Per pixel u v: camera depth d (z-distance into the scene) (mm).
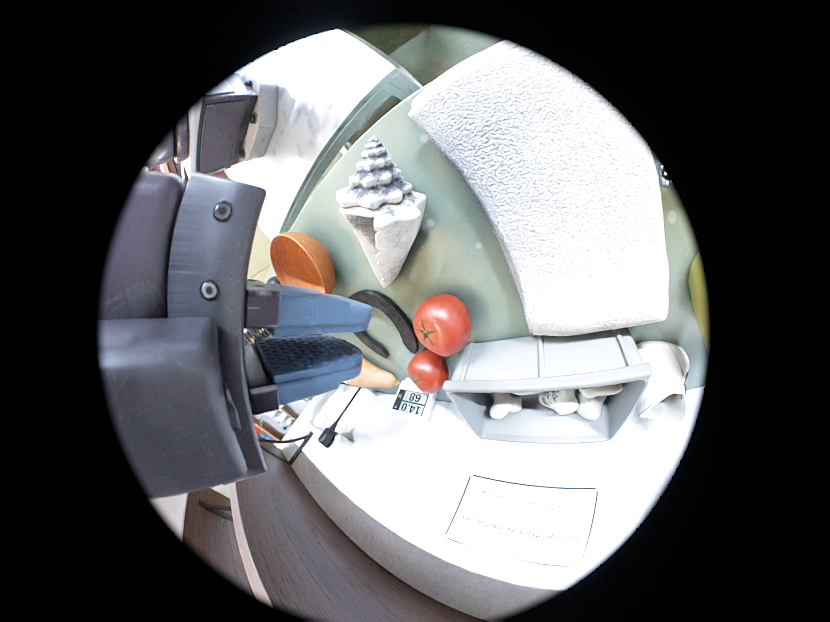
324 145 204
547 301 127
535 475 176
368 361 397
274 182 291
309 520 194
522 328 182
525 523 128
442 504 212
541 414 219
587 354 116
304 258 253
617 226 61
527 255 119
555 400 170
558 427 186
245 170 284
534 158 68
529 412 235
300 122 174
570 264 101
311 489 330
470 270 170
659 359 73
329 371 72
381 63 82
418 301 229
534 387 131
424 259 185
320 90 123
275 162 250
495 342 206
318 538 154
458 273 179
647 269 57
